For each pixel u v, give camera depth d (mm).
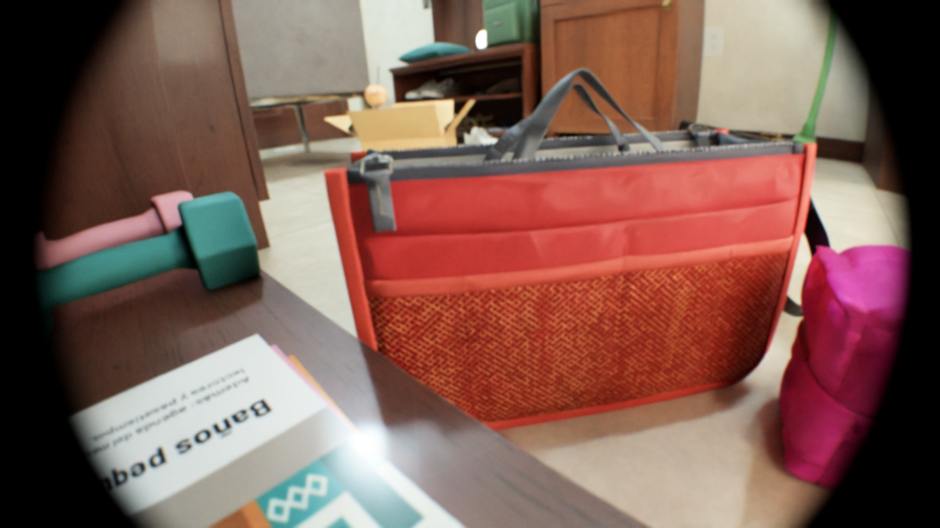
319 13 1418
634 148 275
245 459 111
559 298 216
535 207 195
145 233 340
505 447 130
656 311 229
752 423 238
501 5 1625
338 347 192
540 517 105
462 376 228
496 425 252
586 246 205
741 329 244
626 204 201
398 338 211
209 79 514
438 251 195
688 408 258
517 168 190
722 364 254
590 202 198
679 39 1171
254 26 1245
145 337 206
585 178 196
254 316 226
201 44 493
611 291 217
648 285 219
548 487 114
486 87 2161
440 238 193
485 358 225
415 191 187
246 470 107
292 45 1368
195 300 250
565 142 267
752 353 255
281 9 1302
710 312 236
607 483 211
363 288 202
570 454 233
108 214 389
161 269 245
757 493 189
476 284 204
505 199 193
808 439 181
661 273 217
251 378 148
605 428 250
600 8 1291
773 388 265
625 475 214
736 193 207
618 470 218
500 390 234
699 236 213
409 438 136
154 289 271
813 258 214
